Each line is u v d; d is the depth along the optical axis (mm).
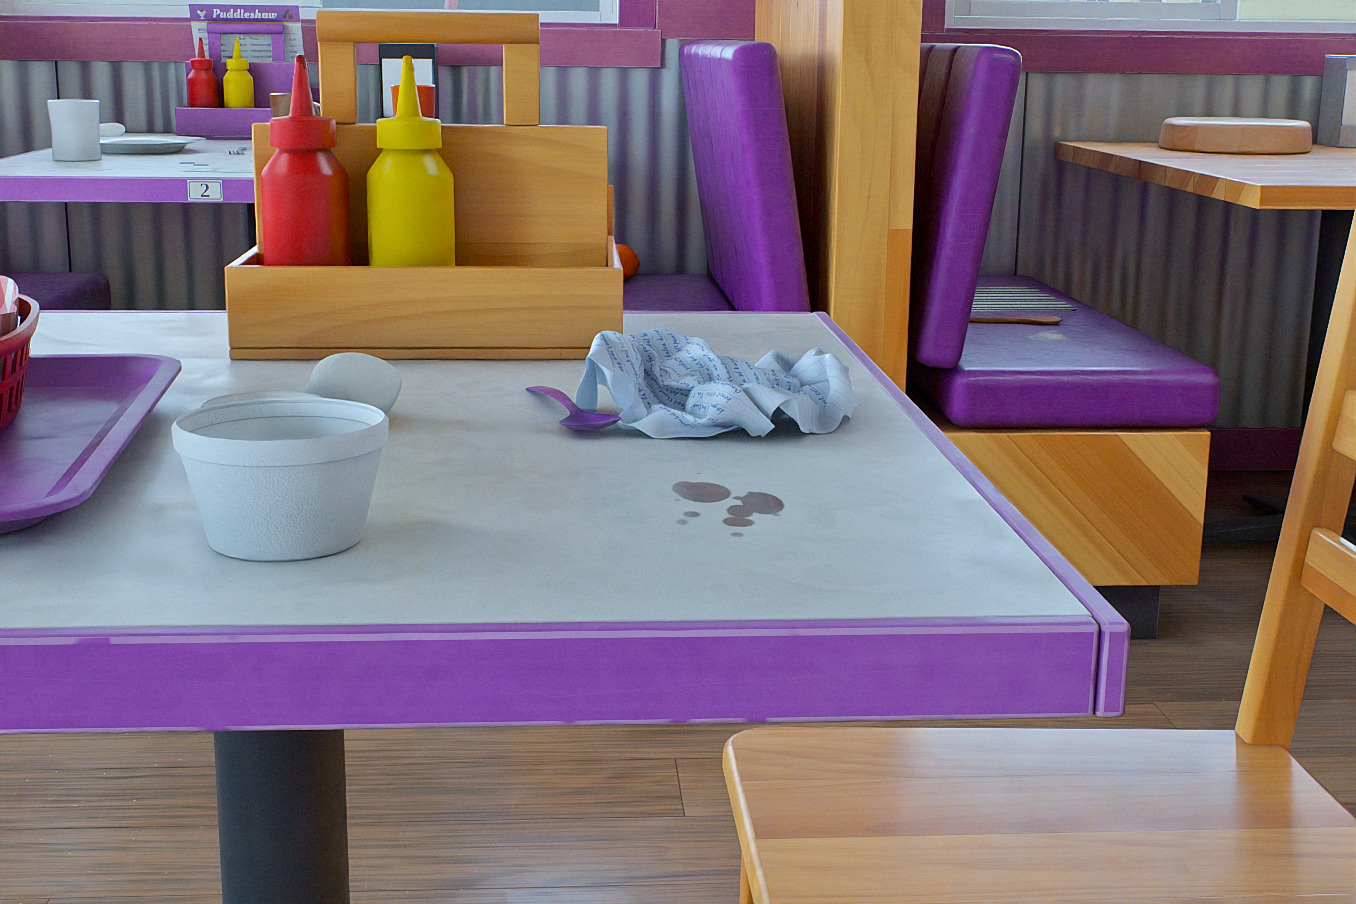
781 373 1006
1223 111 3822
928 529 775
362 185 1208
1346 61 3642
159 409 999
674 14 3681
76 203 3692
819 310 2812
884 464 892
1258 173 2921
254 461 691
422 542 745
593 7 6998
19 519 733
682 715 648
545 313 1157
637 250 3802
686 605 667
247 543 711
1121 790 1200
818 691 649
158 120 3661
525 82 1199
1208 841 1125
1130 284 3895
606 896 1992
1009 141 3811
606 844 2120
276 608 657
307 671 633
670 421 949
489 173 1212
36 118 3644
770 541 753
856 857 1096
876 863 1089
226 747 1010
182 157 2966
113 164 2794
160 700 632
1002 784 1207
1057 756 1255
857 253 2664
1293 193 2696
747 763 1236
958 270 2688
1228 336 3946
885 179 2641
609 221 1340
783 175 2637
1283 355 3964
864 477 865
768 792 1189
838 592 685
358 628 636
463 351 1159
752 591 685
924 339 2717
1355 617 1164
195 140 3136
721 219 3234
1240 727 1298
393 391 967
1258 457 4010
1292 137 3433
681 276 3742
